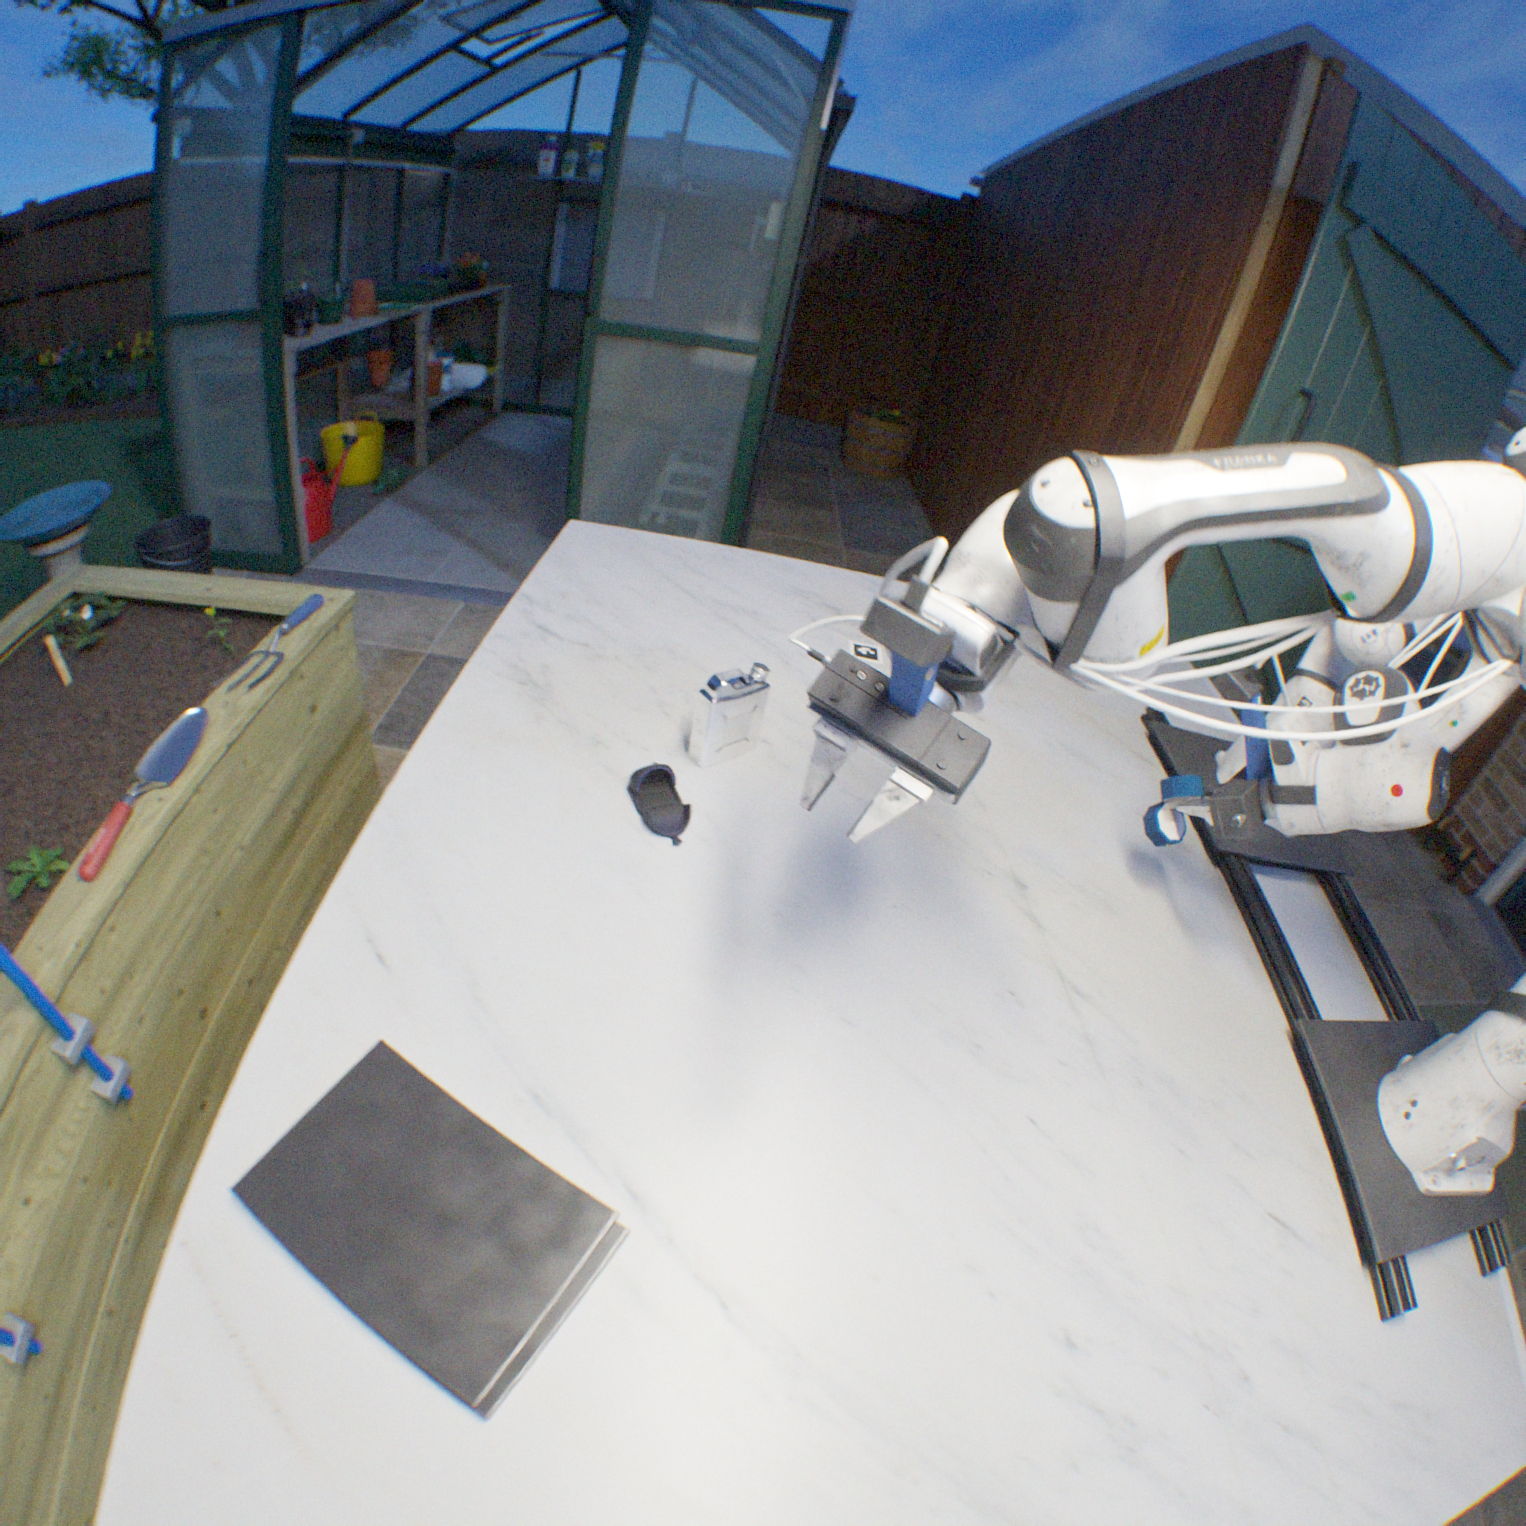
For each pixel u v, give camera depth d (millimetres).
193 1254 351
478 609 2384
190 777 872
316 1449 284
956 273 3896
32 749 888
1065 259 2348
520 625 1004
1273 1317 445
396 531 2722
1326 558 382
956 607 450
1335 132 1011
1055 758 1017
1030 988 695
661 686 956
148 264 3464
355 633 2154
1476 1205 490
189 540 2104
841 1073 591
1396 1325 424
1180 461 384
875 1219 497
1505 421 2683
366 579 2404
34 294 3322
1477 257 1015
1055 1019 671
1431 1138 512
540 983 599
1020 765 984
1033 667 1218
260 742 1074
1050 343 2475
